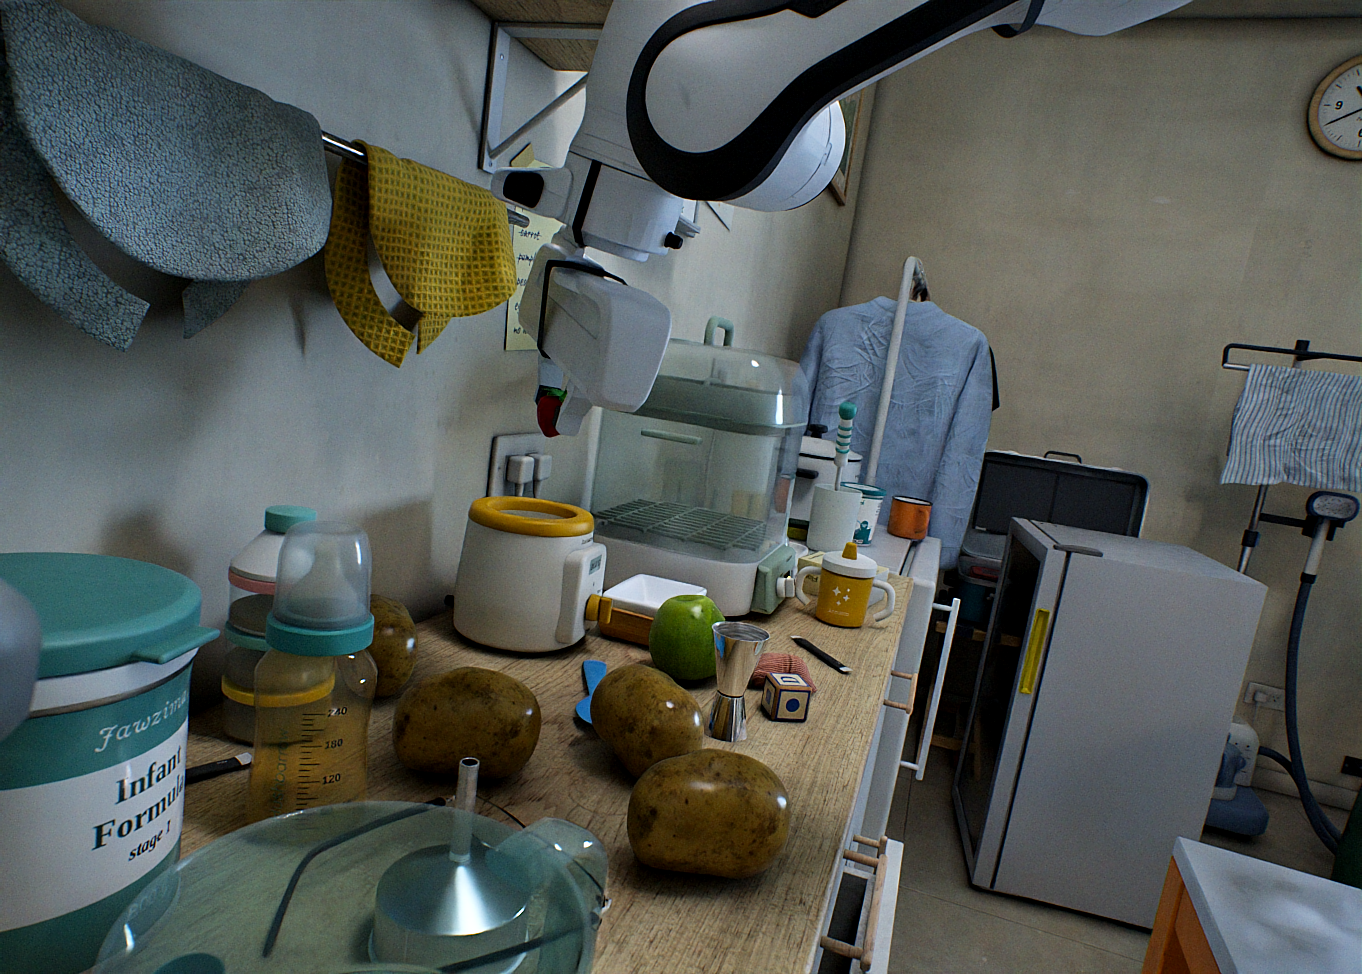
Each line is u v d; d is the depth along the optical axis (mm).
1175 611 1862
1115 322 2889
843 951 619
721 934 461
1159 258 2828
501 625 804
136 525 559
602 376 561
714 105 444
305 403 683
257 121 503
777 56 437
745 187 476
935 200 3024
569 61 908
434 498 884
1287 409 2387
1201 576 1842
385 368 770
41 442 491
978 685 2405
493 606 802
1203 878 597
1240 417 2433
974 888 2051
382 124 706
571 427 645
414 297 687
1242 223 2746
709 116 447
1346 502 2504
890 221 3079
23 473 485
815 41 434
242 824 495
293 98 615
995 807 2000
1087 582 1892
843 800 631
